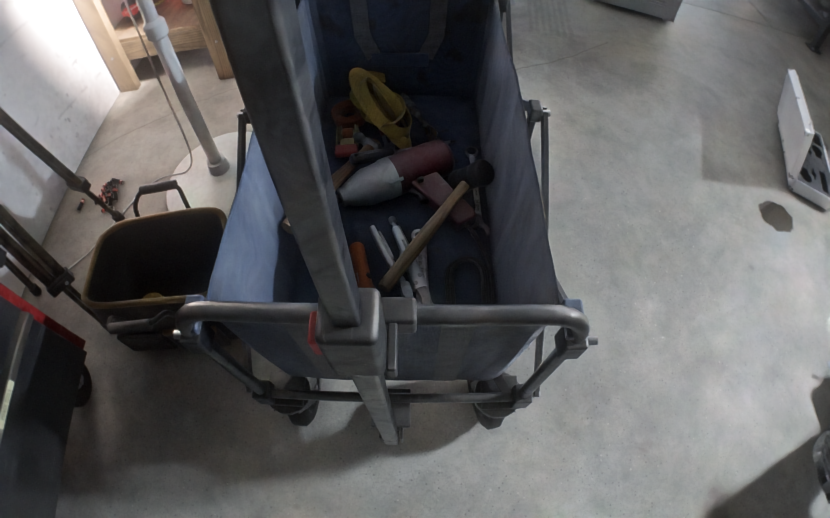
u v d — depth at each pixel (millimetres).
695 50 1738
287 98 124
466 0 894
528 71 1568
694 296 1121
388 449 944
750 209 1277
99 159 1379
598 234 1216
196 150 1341
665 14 1798
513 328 525
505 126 807
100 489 859
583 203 1268
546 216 728
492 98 940
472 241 912
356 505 883
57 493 702
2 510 541
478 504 885
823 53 1928
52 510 676
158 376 1009
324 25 949
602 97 1510
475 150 1027
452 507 882
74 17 1192
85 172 1351
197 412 970
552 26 1744
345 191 893
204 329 517
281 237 809
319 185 162
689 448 923
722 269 1163
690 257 1182
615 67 1612
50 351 741
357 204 912
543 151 721
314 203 170
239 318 443
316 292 856
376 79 1024
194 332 493
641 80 1580
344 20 944
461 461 931
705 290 1130
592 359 1041
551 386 1011
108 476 877
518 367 1035
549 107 1469
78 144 1353
